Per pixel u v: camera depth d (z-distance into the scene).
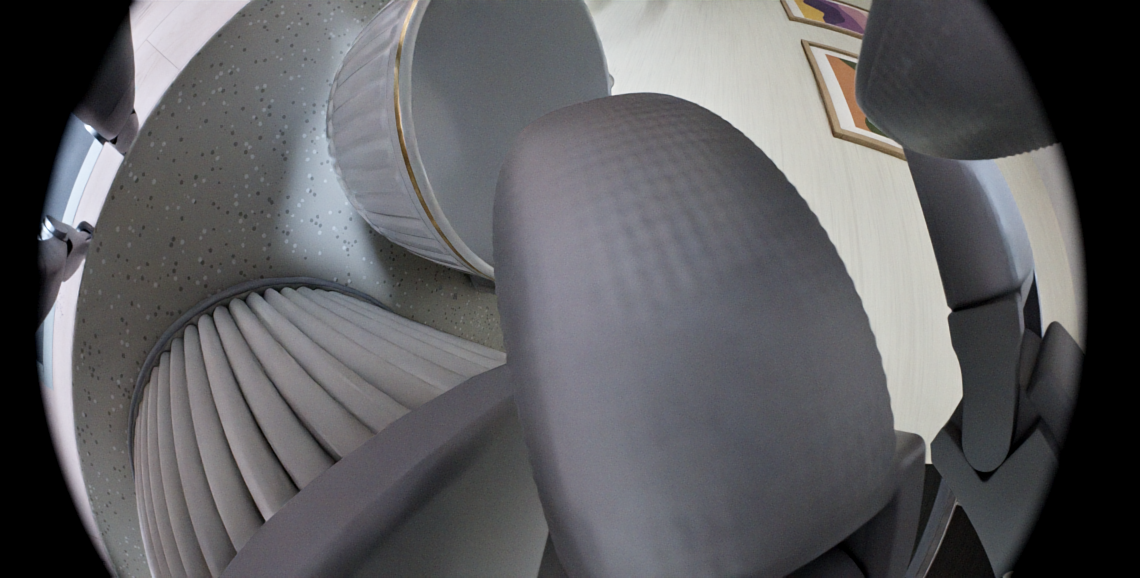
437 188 0.114
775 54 0.663
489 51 0.091
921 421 0.299
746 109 0.629
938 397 0.292
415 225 0.054
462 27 0.077
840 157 0.506
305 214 0.079
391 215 0.055
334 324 0.055
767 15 0.746
